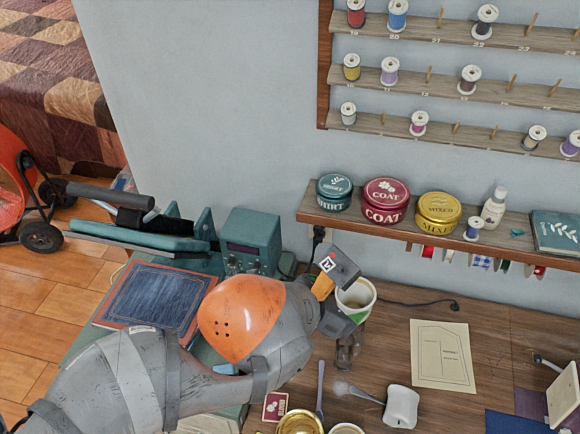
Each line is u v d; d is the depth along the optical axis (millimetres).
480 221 989
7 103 2583
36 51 2843
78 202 2747
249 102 1066
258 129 1114
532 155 909
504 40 779
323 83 962
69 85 2534
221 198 1327
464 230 1036
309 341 651
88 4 1001
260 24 926
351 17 809
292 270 1424
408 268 1318
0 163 2128
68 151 2678
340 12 846
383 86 892
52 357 2042
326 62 928
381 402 1088
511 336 1213
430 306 1284
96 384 513
